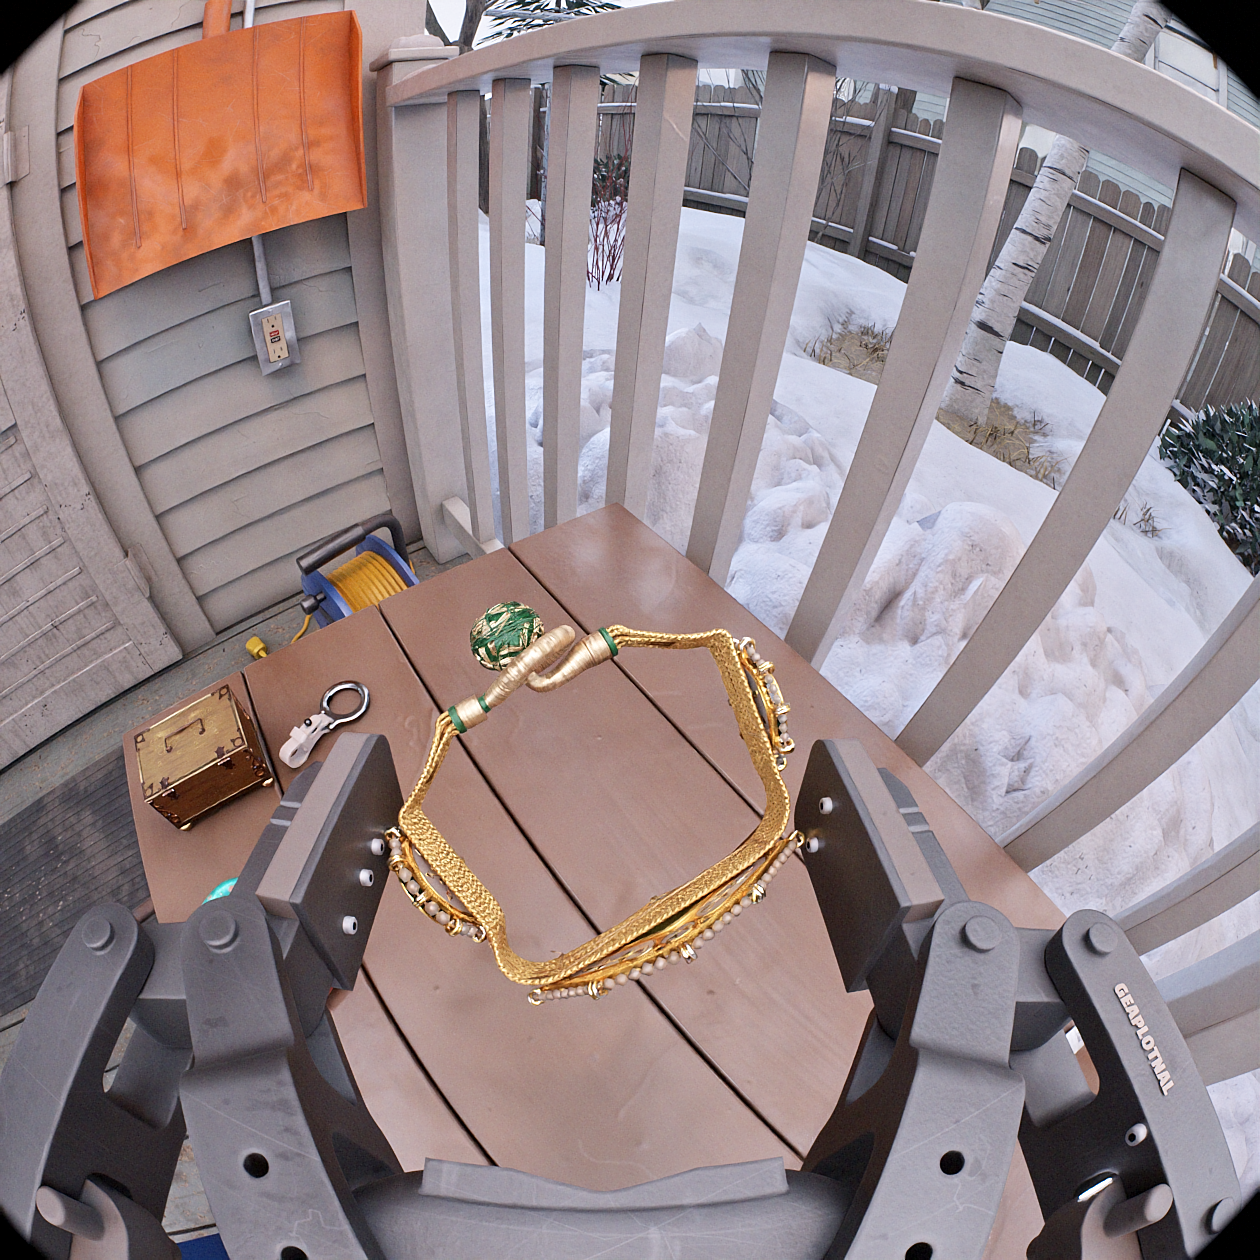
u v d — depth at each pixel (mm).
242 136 431
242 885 61
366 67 484
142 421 667
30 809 668
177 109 332
